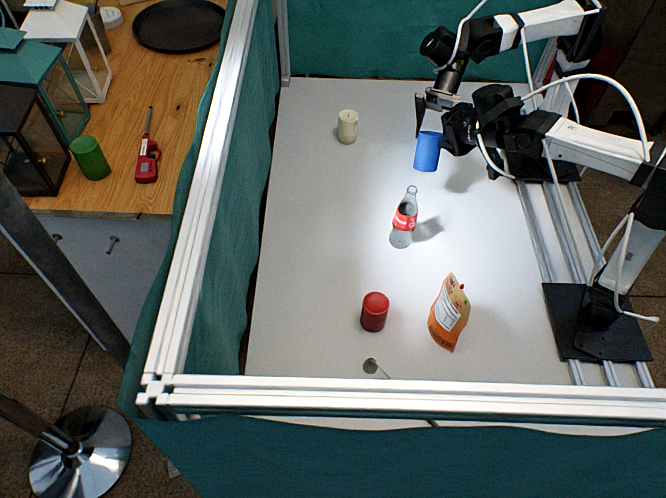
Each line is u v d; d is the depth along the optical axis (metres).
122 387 0.464
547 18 1.071
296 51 1.647
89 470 1.571
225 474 0.643
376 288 1.208
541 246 1.271
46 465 1.583
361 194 1.391
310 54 1.664
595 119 2.609
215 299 0.841
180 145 1.250
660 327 1.967
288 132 1.539
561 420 0.472
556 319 1.139
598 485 0.623
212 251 0.811
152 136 1.267
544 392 0.468
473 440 0.486
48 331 1.895
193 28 1.557
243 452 0.565
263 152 1.331
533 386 0.471
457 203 1.379
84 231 1.200
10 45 1.045
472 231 1.321
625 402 0.472
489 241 1.302
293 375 1.072
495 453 0.519
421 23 1.558
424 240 1.299
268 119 1.516
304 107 1.613
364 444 0.479
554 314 1.147
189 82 1.404
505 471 0.560
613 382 1.061
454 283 1.006
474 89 1.689
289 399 0.458
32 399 1.741
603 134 0.859
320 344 1.116
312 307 1.172
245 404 0.455
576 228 1.335
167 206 1.129
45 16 1.164
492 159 1.036
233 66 0.765
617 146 0.836
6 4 2.597
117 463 1.599
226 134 0.678
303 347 1.111
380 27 1.575
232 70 0.759
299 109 1.606
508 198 1.395
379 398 0.461
